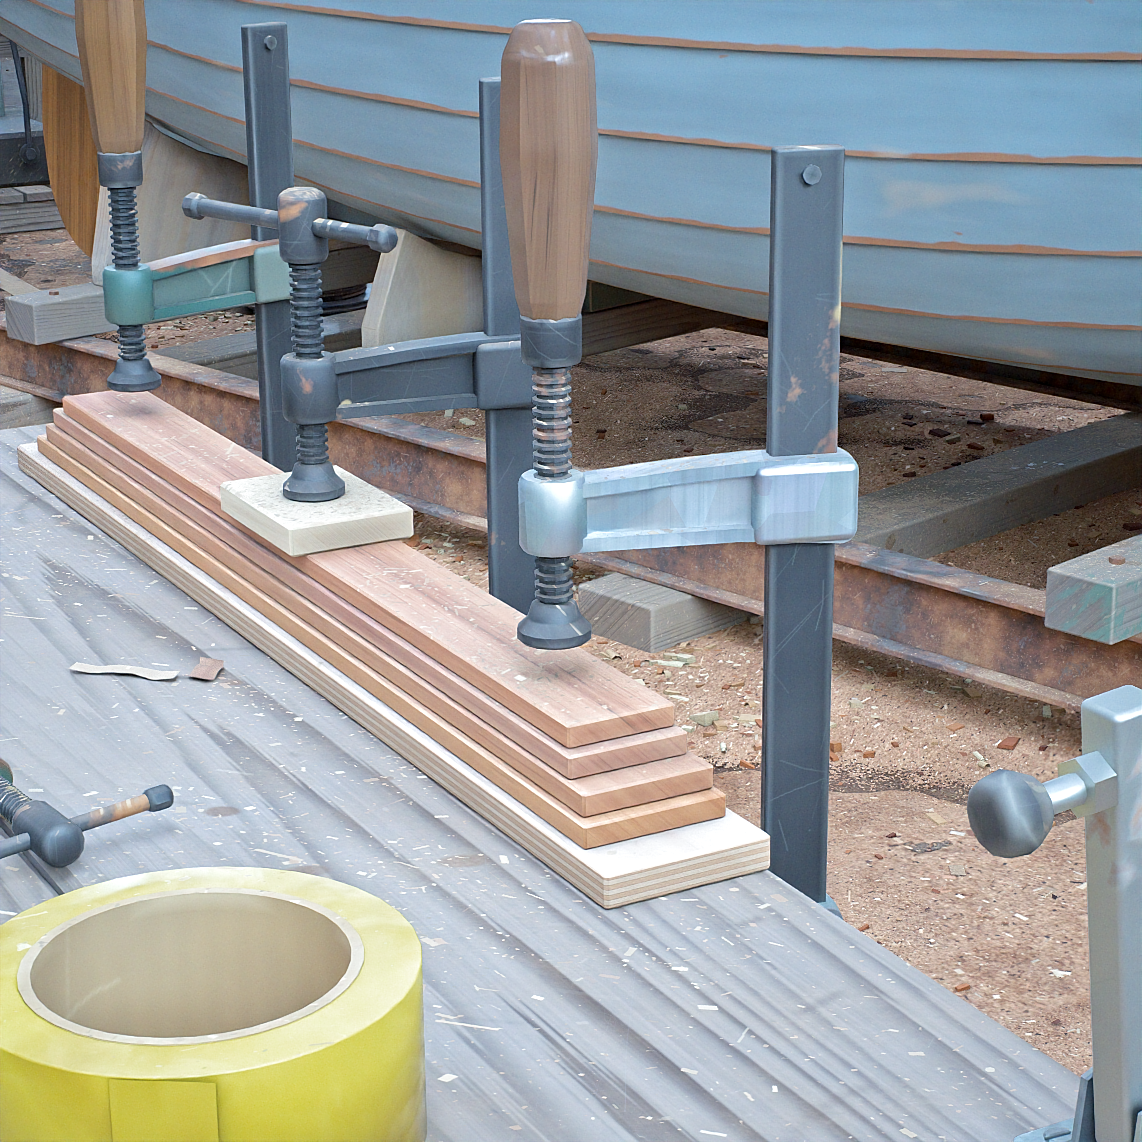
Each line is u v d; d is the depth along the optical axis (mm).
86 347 4187
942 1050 657
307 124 3669
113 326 4295
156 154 4311
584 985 693
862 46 2788
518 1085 641
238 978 646
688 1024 671
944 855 2692
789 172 764
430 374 955
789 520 791
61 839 758
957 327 3081
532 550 780
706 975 698
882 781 2882
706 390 4666
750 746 2964
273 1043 565
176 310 1121
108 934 632
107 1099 554
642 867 739
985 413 4472
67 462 1146
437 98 3350
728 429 4395
